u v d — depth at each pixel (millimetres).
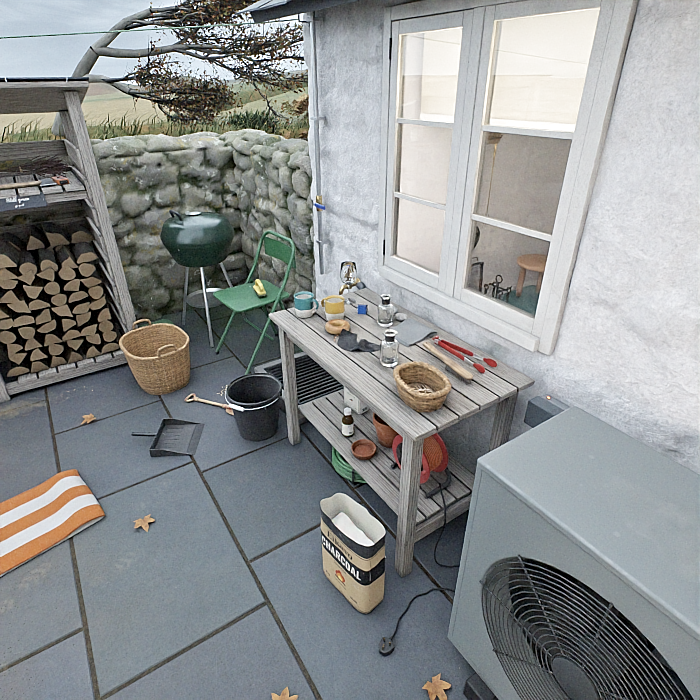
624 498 1005
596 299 1408
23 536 1908
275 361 2928
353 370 1678
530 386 1720
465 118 1615
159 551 1868
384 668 1491
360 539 1624
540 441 1165
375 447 2021
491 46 1465
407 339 1855
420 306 2100
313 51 2162
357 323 2002
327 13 2093
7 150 2737
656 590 825
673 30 1063
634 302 1312
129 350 2904
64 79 2256
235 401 2288
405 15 1711
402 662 1506
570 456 1118
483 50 1489
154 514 2027
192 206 3502
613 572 874
